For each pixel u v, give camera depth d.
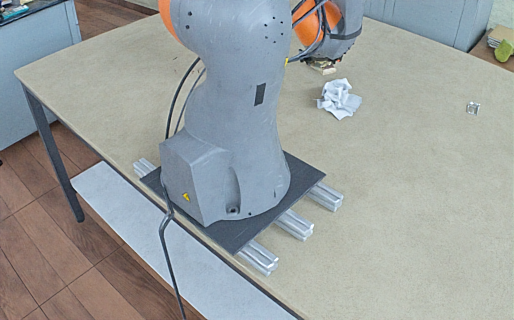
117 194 1.650
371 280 0.691
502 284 0.673
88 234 1.769
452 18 1.609
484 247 0.742
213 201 0.720
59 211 1.868
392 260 0.724
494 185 0.882
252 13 0.514
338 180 0.889
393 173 0.910
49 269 1.607
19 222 1.799
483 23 1.774
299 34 0.979
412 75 1.284
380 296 0.665
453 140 1.014
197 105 0.653
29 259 1.638
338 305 0.653
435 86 1.234
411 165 0.932
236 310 1.263
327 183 0.881
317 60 1.166
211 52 0.552
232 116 0.630
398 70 1.307
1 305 1.441
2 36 1.808
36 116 1.404
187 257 1.419
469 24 1.569
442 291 0.669
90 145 1.034
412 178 0.897
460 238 0.762
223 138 0.664
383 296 0.665
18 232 1.751
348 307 0.650
